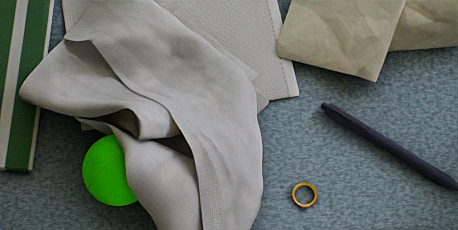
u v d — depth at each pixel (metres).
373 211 0.828
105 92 0.831
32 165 0.825
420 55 0.884
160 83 0.847
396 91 0.870
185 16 0.880
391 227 0.823
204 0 0.892
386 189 0.836
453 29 0.866
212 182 0.790
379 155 0.847
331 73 0.874
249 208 0.803
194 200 0.785
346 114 0.846
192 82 0.840
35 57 0.858
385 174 0.841
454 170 0.844
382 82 0.873
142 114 0.773
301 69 0.875
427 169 0.832
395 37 0.877
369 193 0.834
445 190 0.837
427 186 0.838
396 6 0.858
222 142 0.798
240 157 0.803
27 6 0.877
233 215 0.796
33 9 0.875
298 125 0.855
